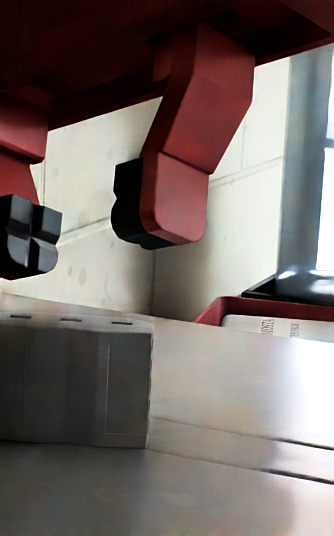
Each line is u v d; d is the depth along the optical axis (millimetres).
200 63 328
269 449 341
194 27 330
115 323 339
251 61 342
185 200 334
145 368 333
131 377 334
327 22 323
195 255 1255
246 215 1371
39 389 334
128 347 332
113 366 333
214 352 422
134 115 1092
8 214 363
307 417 367
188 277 1246
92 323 337
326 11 317
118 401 335
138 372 334
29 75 364
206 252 1280
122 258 1106
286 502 309
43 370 333
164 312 1203
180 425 355
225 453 337
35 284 973
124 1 338
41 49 357
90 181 1034
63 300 1017
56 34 354
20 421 337
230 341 435
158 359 412
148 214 326
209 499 308
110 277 1089
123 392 335
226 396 381
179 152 332
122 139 1077
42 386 334
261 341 437
